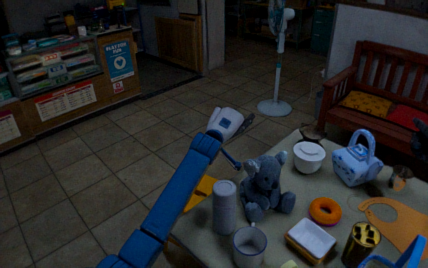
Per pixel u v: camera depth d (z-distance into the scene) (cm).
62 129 270.0
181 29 372.2
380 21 211.7
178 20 367.5
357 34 231.7
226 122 88.2
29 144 248.9
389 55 211.7
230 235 76.1
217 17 376.5
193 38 360.4
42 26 464.0
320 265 66.2
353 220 78.0
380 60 220.2
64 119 264.9
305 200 86.5
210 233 77.0
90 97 277.5
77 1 493.0
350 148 89.5
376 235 59.8
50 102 247.8
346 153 89.5
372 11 213.1
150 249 59.9
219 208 70.0
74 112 270.0
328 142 114.4
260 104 300.5
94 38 256.4
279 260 68.4
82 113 277.5
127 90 308.1
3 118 219.4
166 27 395.5
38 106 240.4
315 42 463.4
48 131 259.4
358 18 224.8
